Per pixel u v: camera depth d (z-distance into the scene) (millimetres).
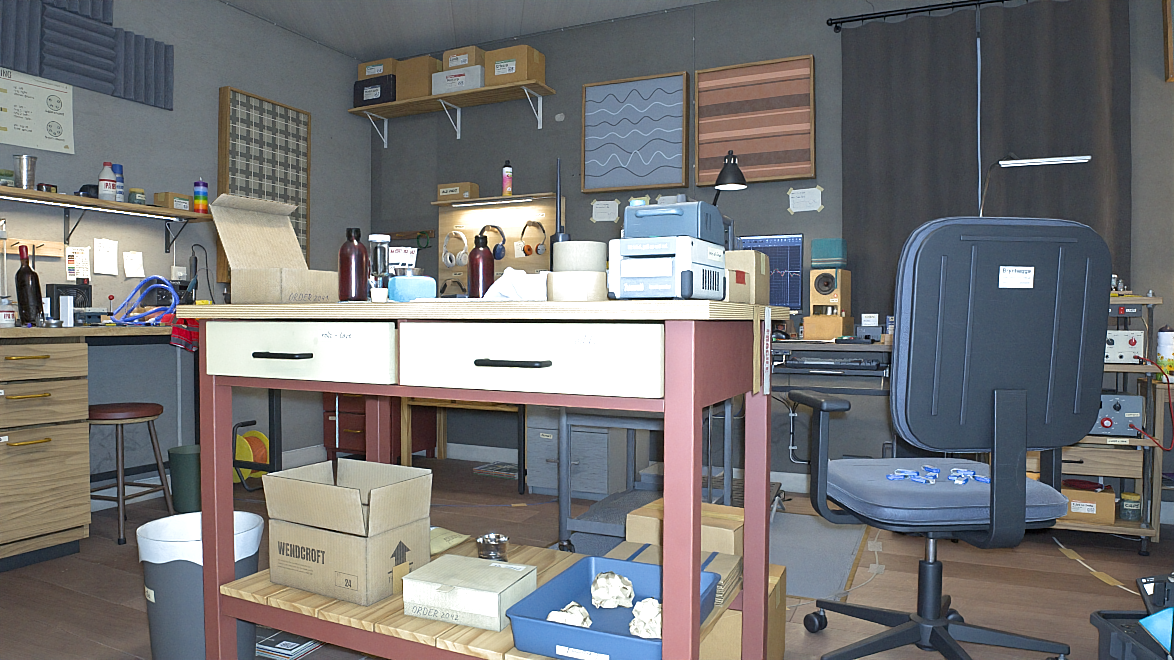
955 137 3270
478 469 4041
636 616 1286
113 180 3025
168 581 1603
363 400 4229
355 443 4259
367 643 1342
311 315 1335
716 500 2903
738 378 1339
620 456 3541
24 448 2368
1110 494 2643
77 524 2525
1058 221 1441
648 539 1765
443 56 4242
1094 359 1451
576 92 4116
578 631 1166
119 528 2704
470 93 4154
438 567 1419
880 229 3386
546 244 4173
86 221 3125
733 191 3752
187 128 3558
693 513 1072
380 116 4618
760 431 1520
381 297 1344
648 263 1086
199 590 1614
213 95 3685
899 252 3386
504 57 4051
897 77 3385
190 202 3389
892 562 2559
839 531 2948
